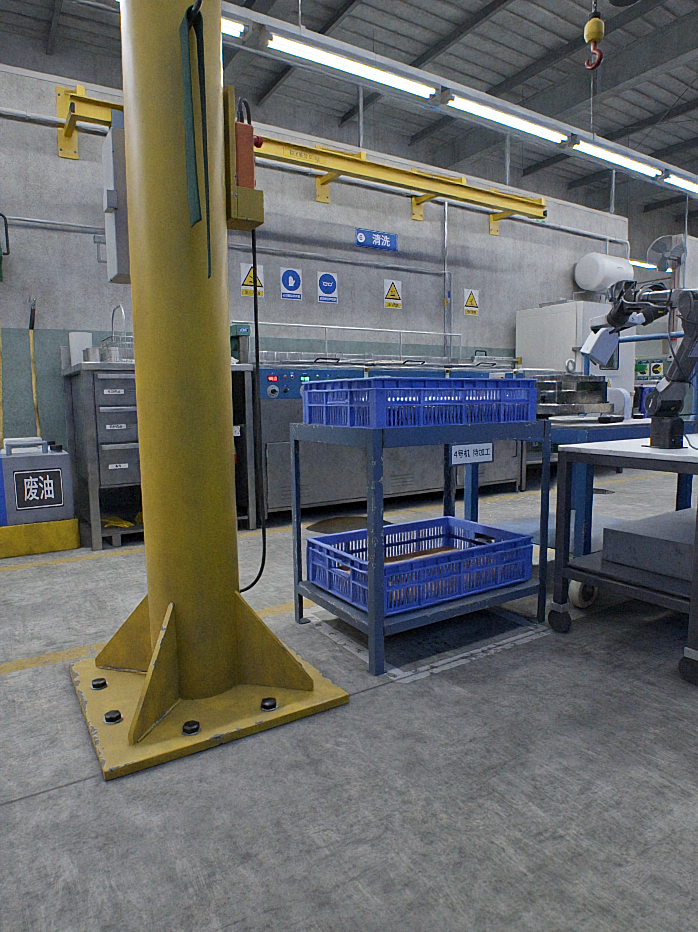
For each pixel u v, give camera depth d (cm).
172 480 129.3
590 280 551.0
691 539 158.4
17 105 317.7
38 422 334.5
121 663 150.6
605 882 84.2
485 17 618.4
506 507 375.7
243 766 113.9
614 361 503.0
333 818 99.2
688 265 687.4
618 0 193.4
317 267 427.1
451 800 103.3
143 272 125.1
